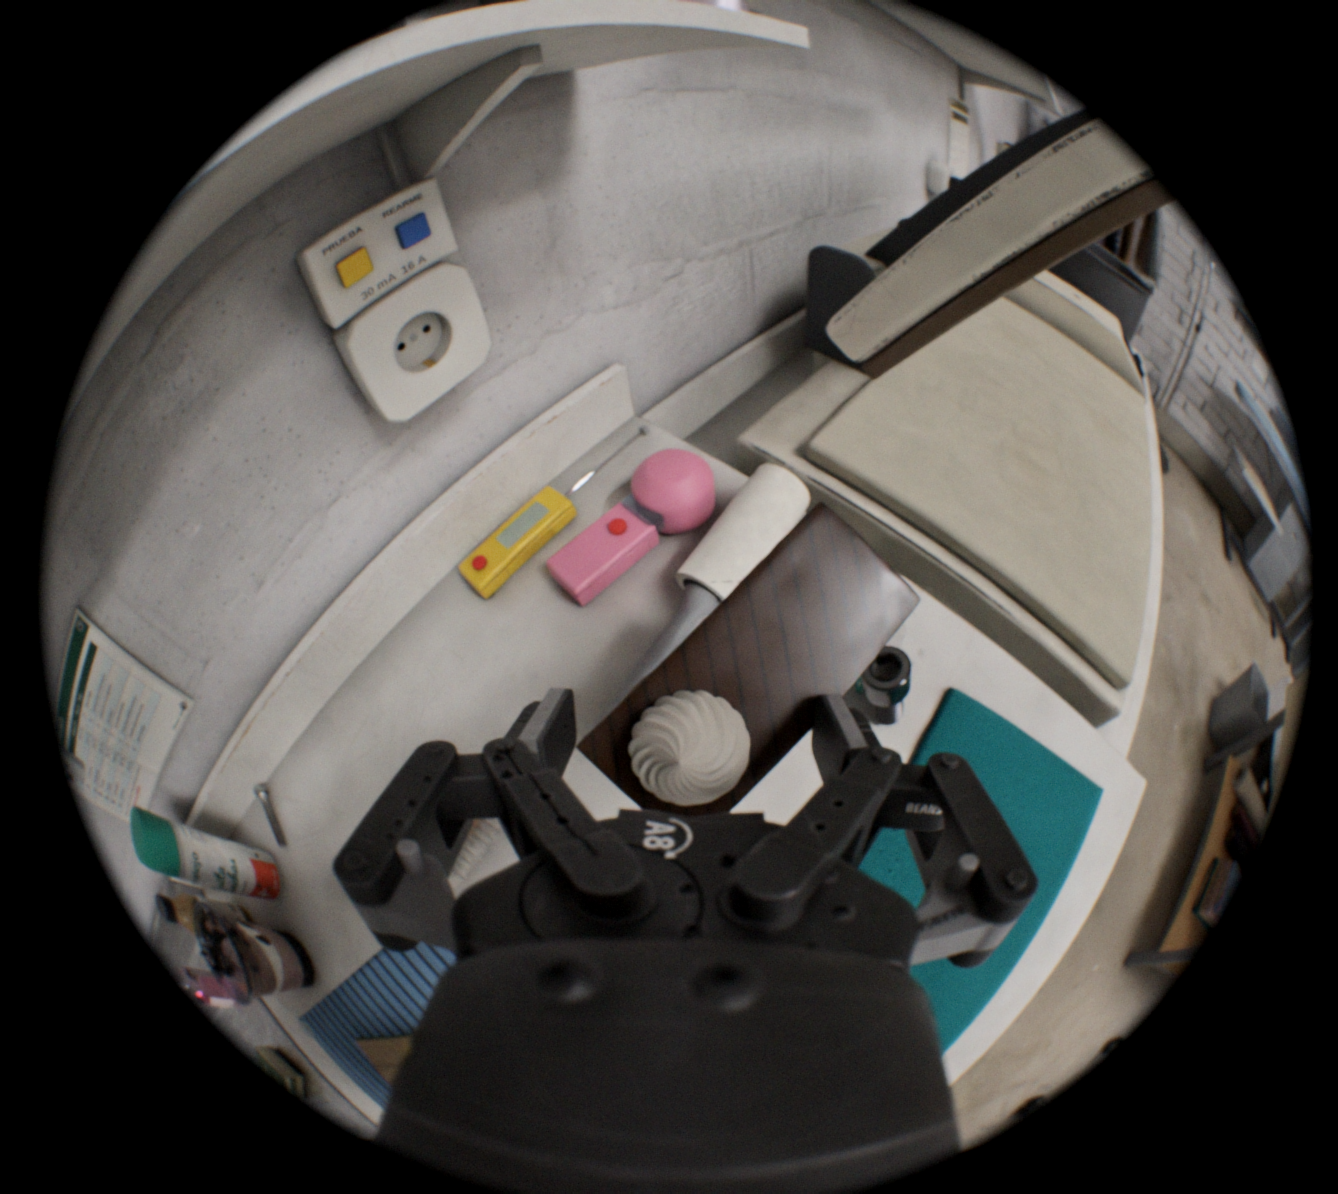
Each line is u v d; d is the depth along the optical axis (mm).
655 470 362
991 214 149
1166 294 952
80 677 91
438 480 354
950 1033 168
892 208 585
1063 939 188
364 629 346
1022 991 174
